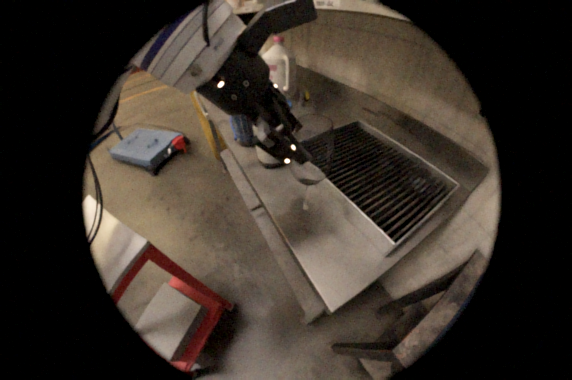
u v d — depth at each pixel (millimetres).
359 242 388
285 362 873
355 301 1083
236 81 165
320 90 918
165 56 121
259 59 174
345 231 406
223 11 123
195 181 1776
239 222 1466
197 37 119
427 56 463
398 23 480
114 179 1806
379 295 1101
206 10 108
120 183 1763
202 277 1173
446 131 516
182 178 1805
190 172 1865
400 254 368
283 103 256
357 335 957
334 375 824
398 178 514
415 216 426
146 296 1063
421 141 576
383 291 1117
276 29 143
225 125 721
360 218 383
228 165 1553
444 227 636
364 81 708
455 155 493
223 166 1798
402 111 622
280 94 275
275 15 133
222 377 803
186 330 713
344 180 462
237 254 1289
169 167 1923
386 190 440
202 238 1367
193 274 1184
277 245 1072
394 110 618
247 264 1242
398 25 484
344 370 839
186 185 1740
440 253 685
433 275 750
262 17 138
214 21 120
